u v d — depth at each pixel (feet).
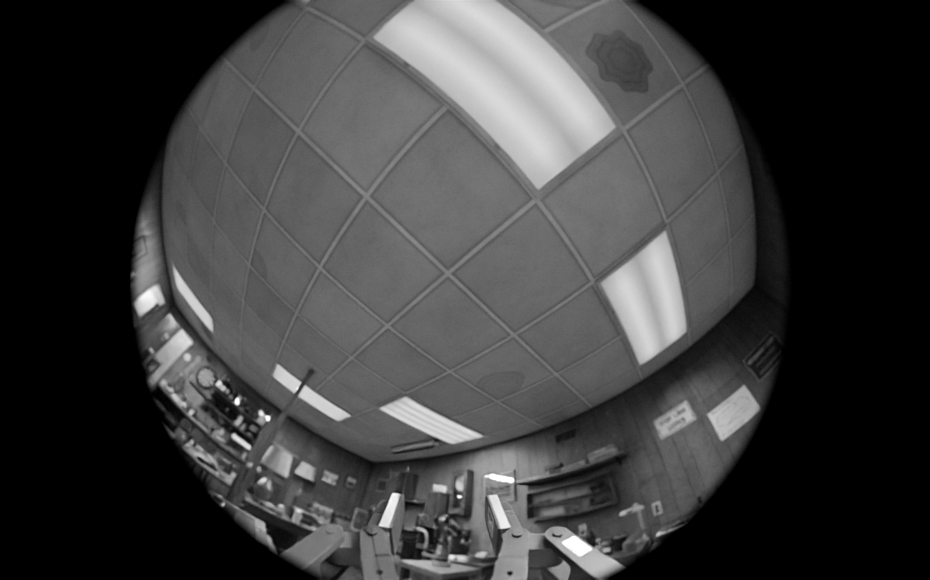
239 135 2.673
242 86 2.089
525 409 6.163
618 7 1.225
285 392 7.930
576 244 3.512
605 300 3.953
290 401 4.988
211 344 7.557
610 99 2.241
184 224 3.809
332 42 1.962
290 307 4.860
